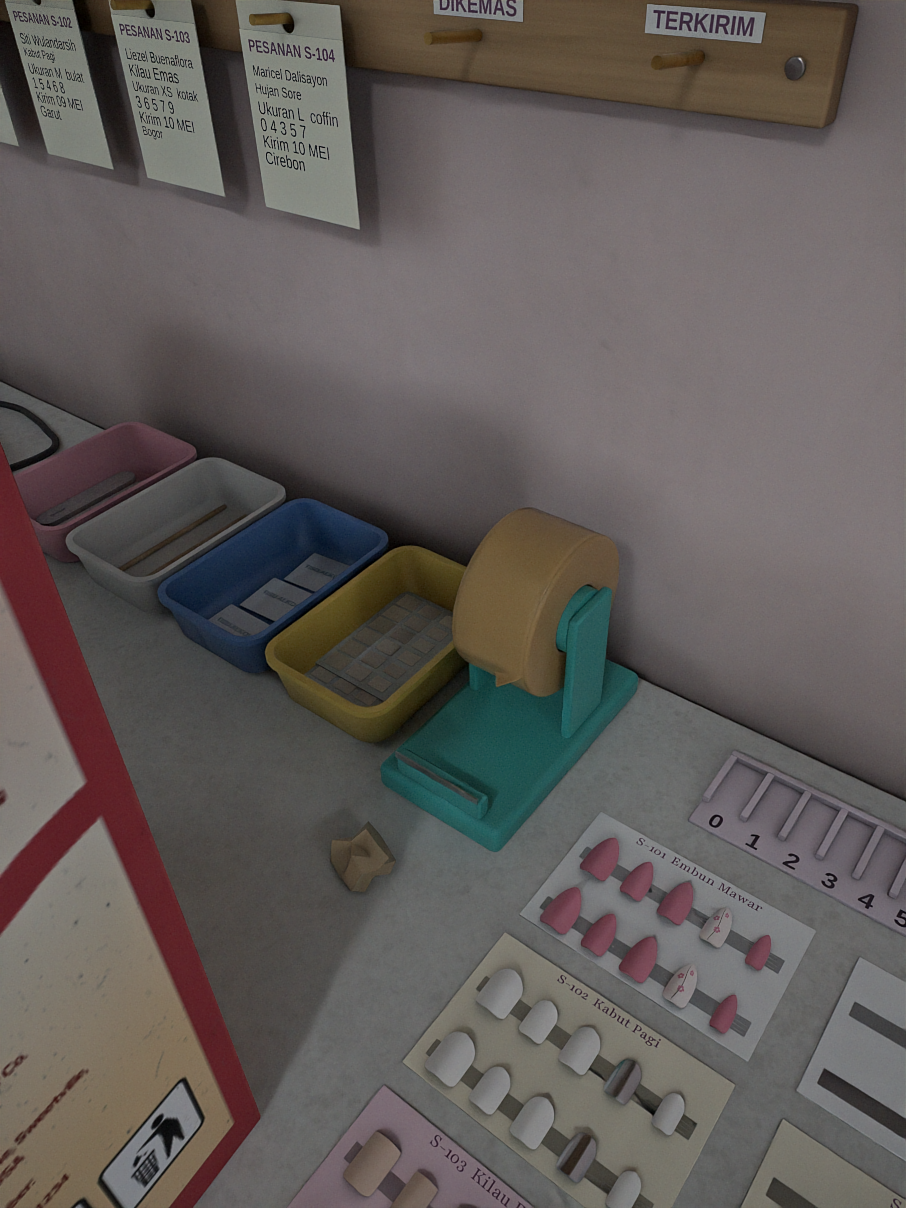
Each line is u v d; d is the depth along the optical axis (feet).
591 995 1.414
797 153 1.263
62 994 0.851
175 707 1.910
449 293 1.764
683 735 1.811
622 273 1.519
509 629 1.524
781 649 1.725
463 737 1.737
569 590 1.553
